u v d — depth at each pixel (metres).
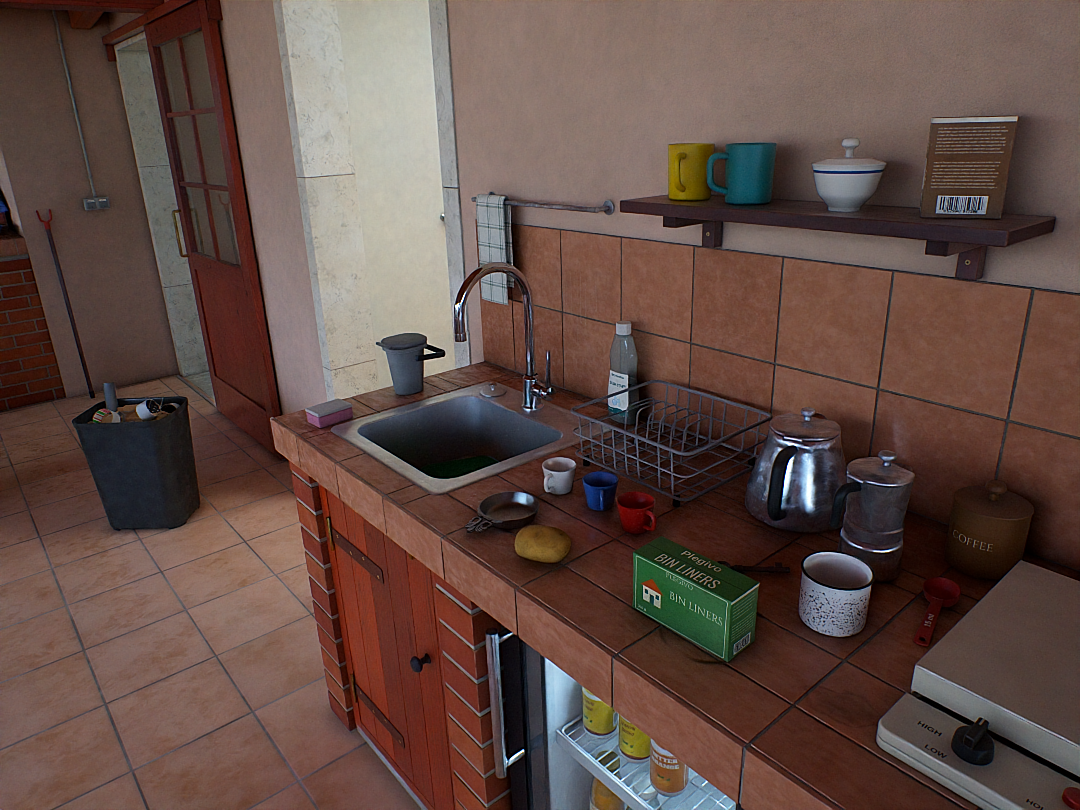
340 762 1.933
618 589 1.085
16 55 4.168
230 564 2.847
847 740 0.806
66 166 4.453
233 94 3.157
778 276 1.345
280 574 2.772
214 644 2.401
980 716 0.776
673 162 1.313
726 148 1.231
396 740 1.800
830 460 1.192
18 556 2.950
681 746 0.885
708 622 0.937
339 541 1.751
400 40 3.316
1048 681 0.786
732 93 1.334
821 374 1.329
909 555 1.139
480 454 1.906
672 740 0.895
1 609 2.615
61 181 4.455
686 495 1.350
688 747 0.875
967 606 1.016
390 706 1.772
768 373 1.413
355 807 1.802
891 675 0.897
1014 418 1.097
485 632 1.234
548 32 1.647
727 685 0.892
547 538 1.128
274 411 3.643
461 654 1.352
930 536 1.187
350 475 1.481
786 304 1.346
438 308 3.796
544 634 1.062
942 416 1.178
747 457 1.487
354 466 1.512
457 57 1.918
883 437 1.265
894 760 0.778
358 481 1.456
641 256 1.588
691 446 1.547
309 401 3.354
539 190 1.801
